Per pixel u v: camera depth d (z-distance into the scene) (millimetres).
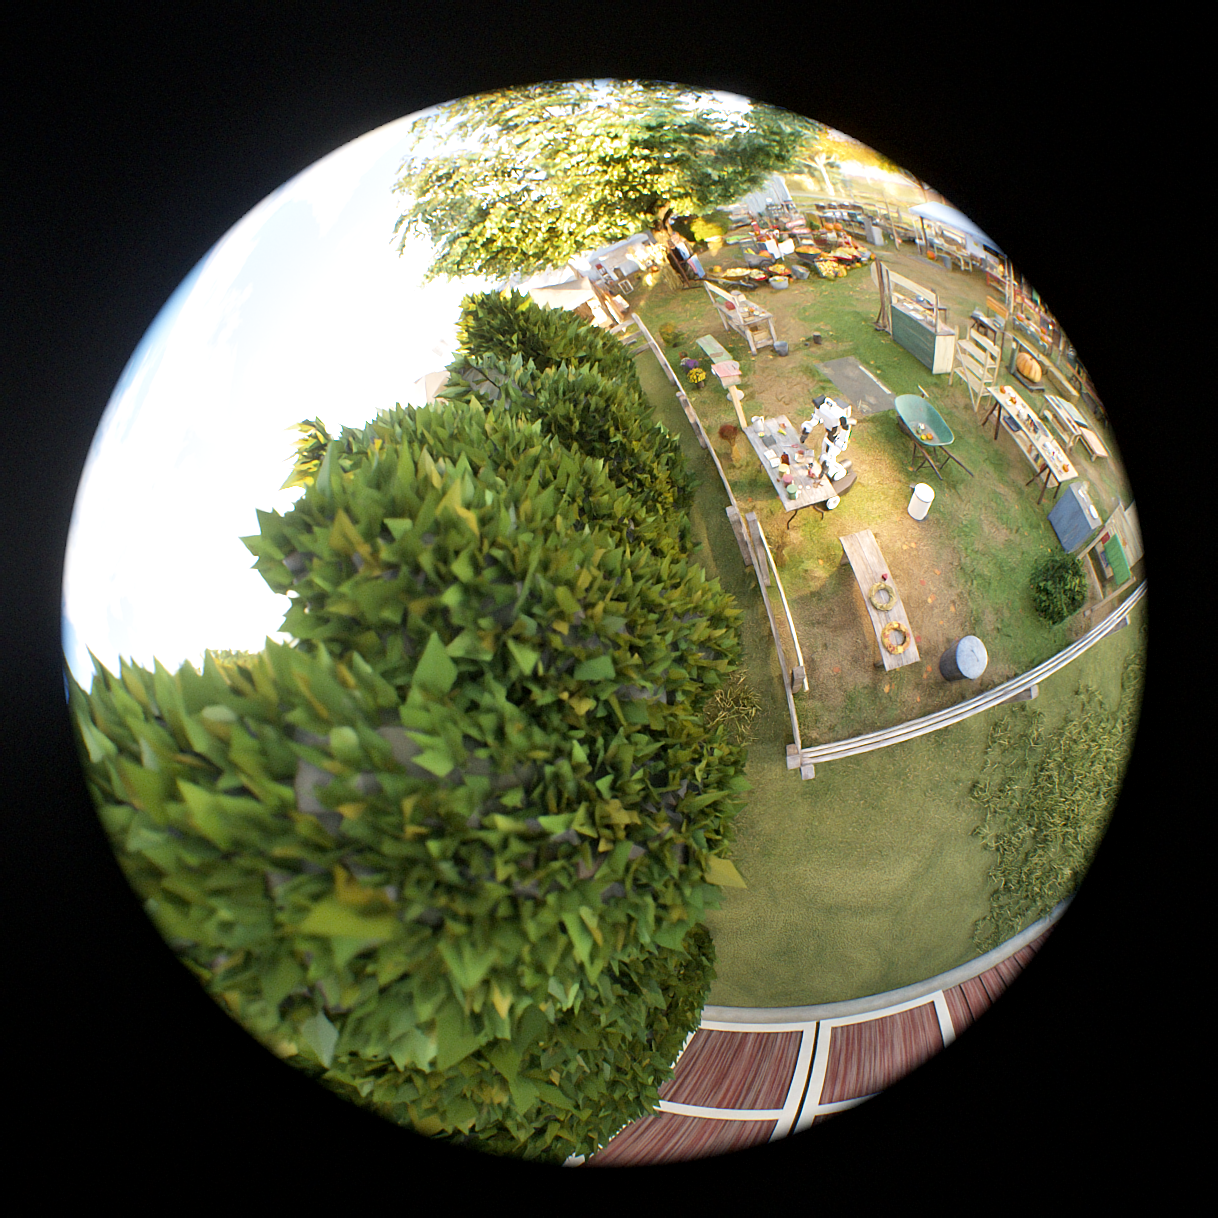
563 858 966
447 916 523
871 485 3010
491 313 2121
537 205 2753
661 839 1332
